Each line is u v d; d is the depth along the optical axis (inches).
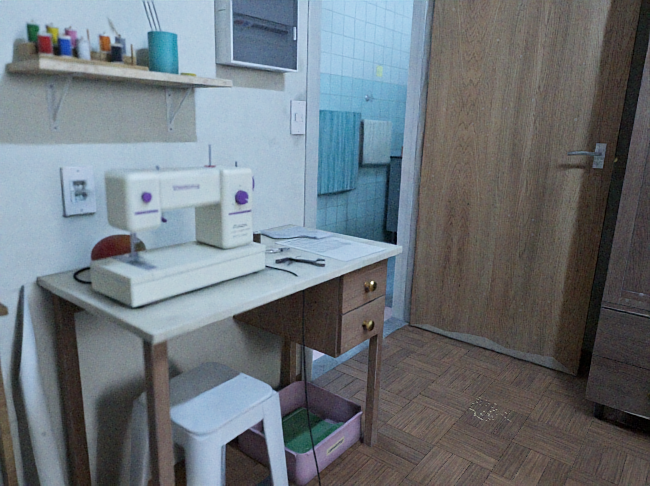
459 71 94.52
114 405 56.04
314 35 71.03
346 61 153.83
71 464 51.67
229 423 44.79
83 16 46.10
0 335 45.26
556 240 88.83
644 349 70.41
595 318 93.68
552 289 90.75
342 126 152.79
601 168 82.39
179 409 45.83
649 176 66.71
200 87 55.10
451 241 101.69
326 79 147.74
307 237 65.34
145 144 53.40
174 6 53.25
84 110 47.67
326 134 147.27
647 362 70.46
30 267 46.29
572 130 84.12
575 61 82.05
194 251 46.58
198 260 43.67
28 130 44.12
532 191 89.95
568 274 88.56
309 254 57.54
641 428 75.86
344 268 53.10
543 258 90.79
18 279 45.64
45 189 46.13
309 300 58.52
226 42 56.90
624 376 72.65
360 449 68.93
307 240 64.04
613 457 68.91
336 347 57.31
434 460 67.14
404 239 110.76
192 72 56.47
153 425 39.07
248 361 72.62
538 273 91.83
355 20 153.80
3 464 46.52
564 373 92.26
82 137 47.97
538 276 91.92
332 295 56.13
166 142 55.39
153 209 40.47
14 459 46.54
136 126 52.21
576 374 90.70
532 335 94.55
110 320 38.83
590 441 72.30
